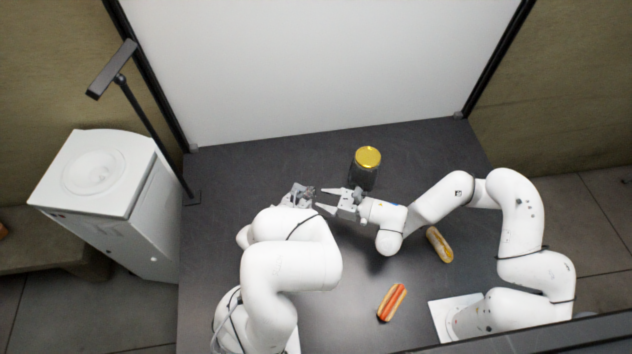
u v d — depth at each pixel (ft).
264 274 1.761
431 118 4.895
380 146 4.626
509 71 4.734
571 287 2.496
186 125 4.218
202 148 4.584
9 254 5.217
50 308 6.244
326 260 1.873
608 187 7.689
